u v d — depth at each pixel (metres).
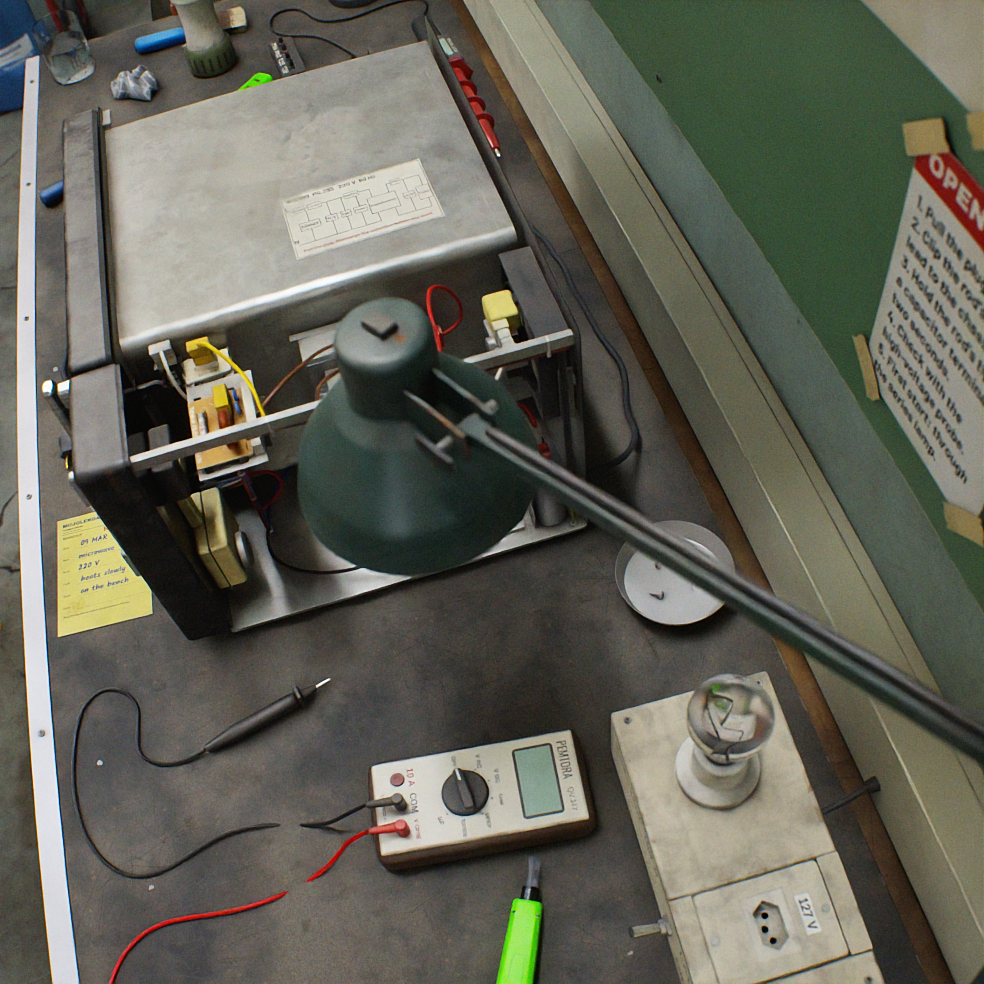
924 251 0.603
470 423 0.569
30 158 1.473
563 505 0.998
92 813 0.913
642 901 0.829
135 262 0.909
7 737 1.956
